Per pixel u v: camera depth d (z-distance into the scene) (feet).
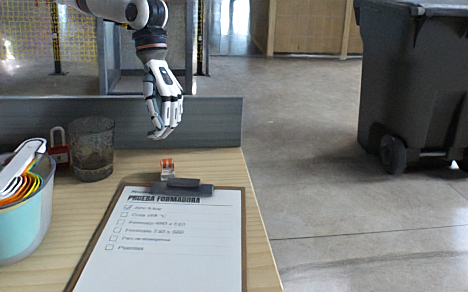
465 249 5.881
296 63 16.371
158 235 1.884
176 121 2.399
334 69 15.724
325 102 11.941
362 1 8.446
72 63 14.751
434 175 7.990
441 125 7.945
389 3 7.224
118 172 2.438
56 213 2.022
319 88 13.249
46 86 12.115
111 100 2.622
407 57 7.168
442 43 7.104
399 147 7.595
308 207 6.760
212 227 1.961
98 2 2.653
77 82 12.638
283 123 10.244
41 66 14.168
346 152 8.817
